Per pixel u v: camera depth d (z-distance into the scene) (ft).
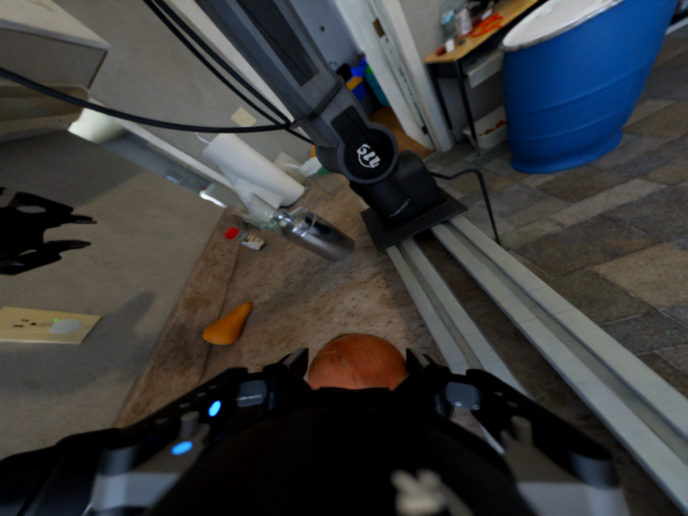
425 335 0.749
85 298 1.367
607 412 0.374
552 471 0.175
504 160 4.620
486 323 0.663
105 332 1.331
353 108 0.516
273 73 0.466
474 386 0.319
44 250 0.862
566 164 3.634
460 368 0.533
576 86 2.573
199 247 2.318
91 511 0.167
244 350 1.330
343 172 0.630
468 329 0.572
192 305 1.702
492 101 5.172
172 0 3.124
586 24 2.129
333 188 1.981
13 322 1.090
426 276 0.739
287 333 1.185
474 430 0.545
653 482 0.378
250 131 0.630
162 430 0.201
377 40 4.287
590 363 0.431
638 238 2.665
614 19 2.069
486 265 0.663
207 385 0.296
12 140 1.660
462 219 0.788
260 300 1.573
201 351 1.531
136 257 1.765
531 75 2.657
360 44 5.467
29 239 0.814
